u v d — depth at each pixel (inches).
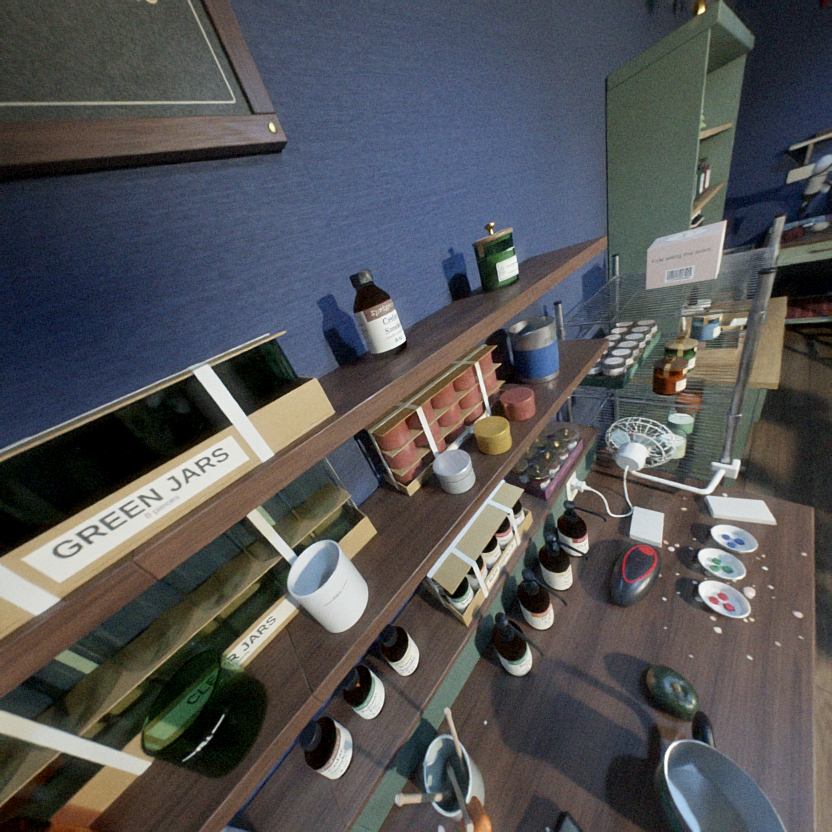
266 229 15.43
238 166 14.25
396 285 21.41
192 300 13.86
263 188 15.06
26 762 10.60
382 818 20.29
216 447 9.17
